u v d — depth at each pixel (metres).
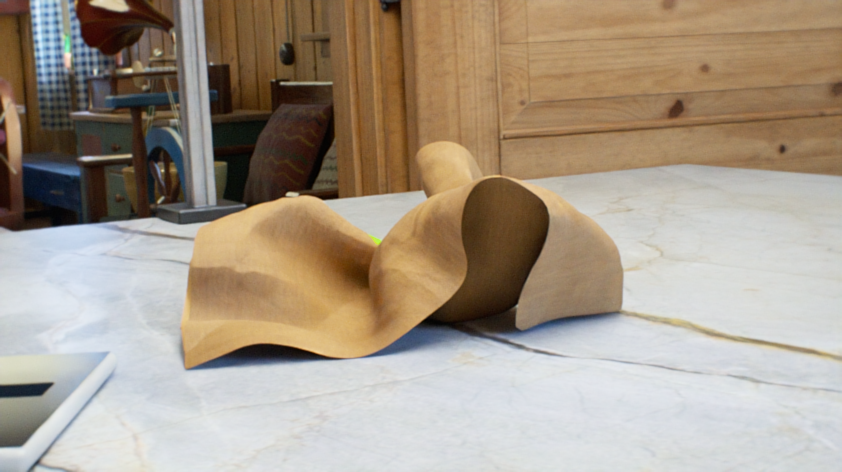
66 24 7.615
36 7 7.415
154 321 0.691
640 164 1.773
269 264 0.664
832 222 0.934
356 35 1.741
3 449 0.435
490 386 0.526
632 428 0.460
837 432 0.444
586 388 0.516
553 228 0.583
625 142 1.762
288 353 0.601
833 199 1.062
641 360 0.557
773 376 0.521
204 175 1.125
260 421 0.491
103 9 5.705
